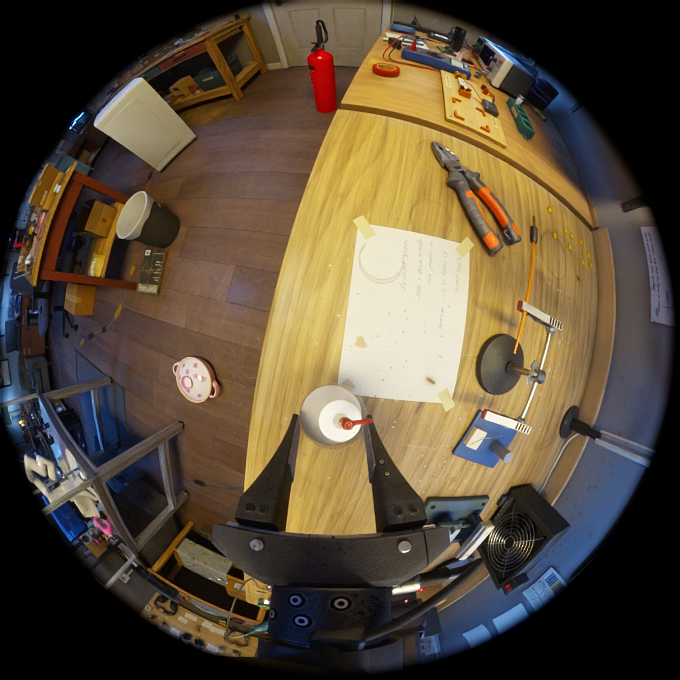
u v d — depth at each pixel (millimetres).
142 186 1089
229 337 1103
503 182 245
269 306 1084
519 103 179
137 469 1225
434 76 229
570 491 192
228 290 1090
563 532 103
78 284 943
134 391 1168
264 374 280
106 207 706
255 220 1064
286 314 274
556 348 255
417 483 278
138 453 720
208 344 1112
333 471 283
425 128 247
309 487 286
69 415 1156
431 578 52
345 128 255
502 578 135
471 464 273
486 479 273
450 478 275
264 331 1092
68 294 942
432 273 262
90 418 1248
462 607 202
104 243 827
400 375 270
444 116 240
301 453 284
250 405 1117
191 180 1068
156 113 561
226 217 1070
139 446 761
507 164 241
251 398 1114
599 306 233
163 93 747
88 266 844
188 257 1094
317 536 79
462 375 267
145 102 405
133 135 571
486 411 181
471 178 230
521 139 230
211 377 1039
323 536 79
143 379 1156
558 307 251
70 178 277
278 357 278
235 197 1062
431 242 259
